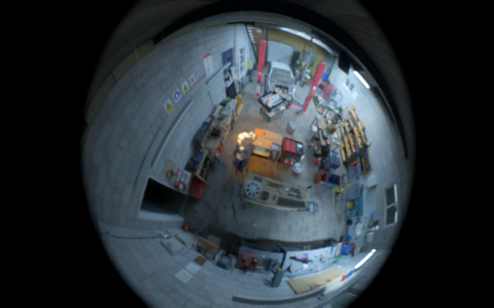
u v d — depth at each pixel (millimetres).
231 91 4683
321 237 2266
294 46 6892
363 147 2508
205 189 3129
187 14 395
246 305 422
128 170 730
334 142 3209
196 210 2761
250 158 3741
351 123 3286
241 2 363
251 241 2426
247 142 4052
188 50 1388
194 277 714
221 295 547
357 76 2483
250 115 4762
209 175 3368
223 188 3193
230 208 2904
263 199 2126
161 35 517
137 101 752
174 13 239
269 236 2503
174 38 896
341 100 4514
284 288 809
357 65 843
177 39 972
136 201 842
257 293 720
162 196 2766
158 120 1321
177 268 686
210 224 2603
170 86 1368
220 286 751
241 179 3367
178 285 366
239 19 496
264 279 1176
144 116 975
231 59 3663
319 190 3159
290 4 290
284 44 7126
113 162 413
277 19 433
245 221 2733
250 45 5109
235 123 4494
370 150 2013
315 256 1403
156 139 1358
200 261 1245
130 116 684
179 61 1316
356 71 1512
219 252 2026
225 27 2106
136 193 872
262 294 693
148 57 624
